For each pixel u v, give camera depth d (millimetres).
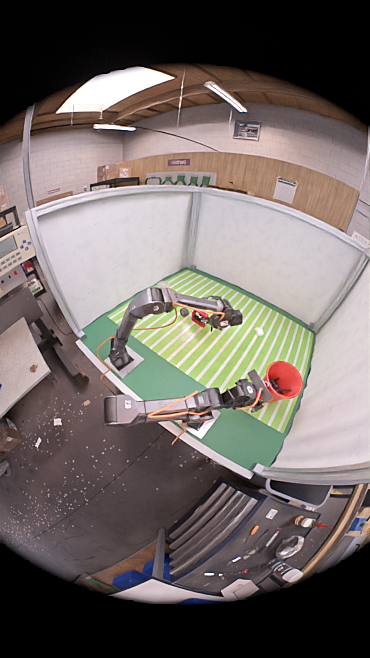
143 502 890
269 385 584
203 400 432
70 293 722
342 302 776
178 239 1139
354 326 535
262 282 1141
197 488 1018
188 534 451
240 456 539
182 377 767
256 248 1000
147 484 1014
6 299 934
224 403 456
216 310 623
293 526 276
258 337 957
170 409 411
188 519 614
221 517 472
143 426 1370
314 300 950
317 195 941
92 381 1600
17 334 1009
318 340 939
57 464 966
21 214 2464
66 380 1560
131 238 832
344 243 597
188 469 1137
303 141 1098
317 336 979
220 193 825
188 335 929
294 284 987
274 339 957
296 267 905
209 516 542
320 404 508
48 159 1791
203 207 1004
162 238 1011
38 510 530
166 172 1640
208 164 1324
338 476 166
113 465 1089
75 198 426
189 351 862
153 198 741
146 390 711
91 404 1439
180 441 1306
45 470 882
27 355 905
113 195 535
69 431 1217
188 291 1193
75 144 1933
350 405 336
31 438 1054
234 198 839
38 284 2568
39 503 598
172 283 1248
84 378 1539
